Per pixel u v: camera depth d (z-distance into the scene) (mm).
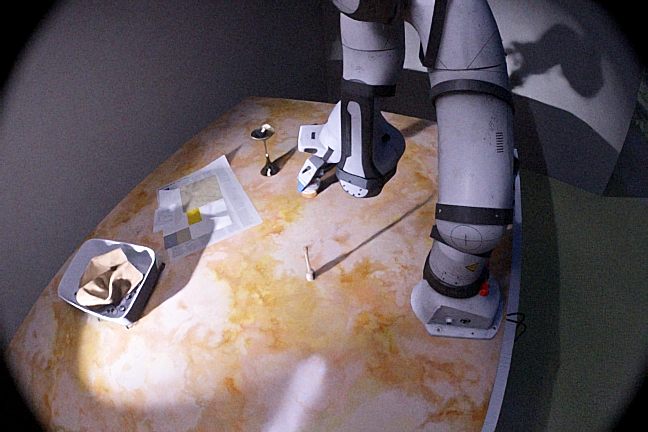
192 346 643
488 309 590
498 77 319
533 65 1920
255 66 1893
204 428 507
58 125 842
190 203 992
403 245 824
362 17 344
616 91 1594
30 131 720
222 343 651
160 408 528
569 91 1879
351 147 586
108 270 773
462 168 382
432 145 1155
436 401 533
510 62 2010
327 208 937
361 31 441
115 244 797
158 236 895
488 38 291
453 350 609
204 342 651
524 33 1780
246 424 519
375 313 691
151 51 1148
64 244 998
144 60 1134
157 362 608
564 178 2396
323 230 877
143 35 1064
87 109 953
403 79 2558
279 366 612
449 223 394
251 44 1775
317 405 549
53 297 721
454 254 519
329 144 717
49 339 612
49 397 481
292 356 628
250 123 1356
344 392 567
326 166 824
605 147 1964
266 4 1738
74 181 994
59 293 658
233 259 820
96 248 819
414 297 690
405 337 643
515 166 426
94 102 974
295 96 2464
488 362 576
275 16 1872
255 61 1874
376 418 522
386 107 2820
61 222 967
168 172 1138
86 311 641
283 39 2056
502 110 342
